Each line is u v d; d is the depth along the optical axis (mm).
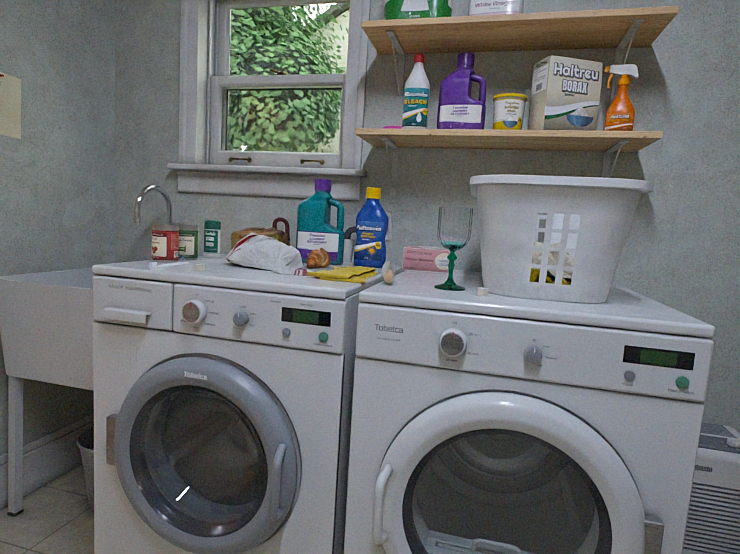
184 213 2089
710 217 1579
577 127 1513
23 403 1824
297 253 1334
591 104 1513
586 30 1476
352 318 1127
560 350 946
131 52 2078
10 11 1647
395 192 1833
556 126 1498
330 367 1083
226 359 1157
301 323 1084
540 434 935
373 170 1854
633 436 933
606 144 1508
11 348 1619
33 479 1874
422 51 1739
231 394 1102
